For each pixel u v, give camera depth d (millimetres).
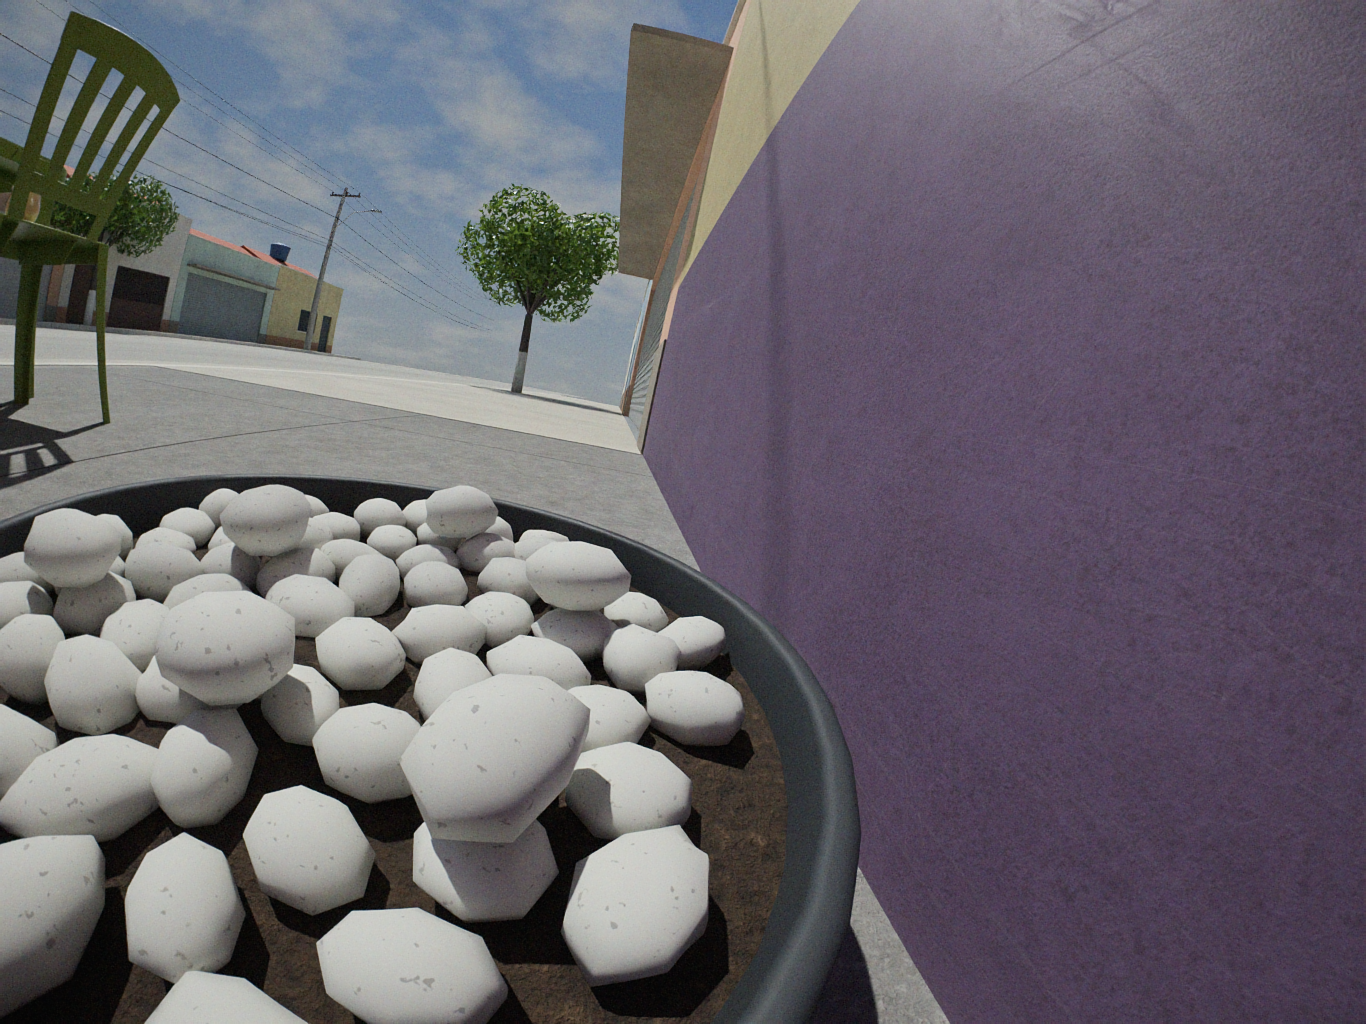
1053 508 167
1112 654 124
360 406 1925
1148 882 71
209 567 144
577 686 167
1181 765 82
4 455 225
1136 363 132
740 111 1361
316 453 891
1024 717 154
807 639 362
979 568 204
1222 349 95
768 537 493
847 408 371
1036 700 151
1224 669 80
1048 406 177
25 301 345
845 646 306
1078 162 154
